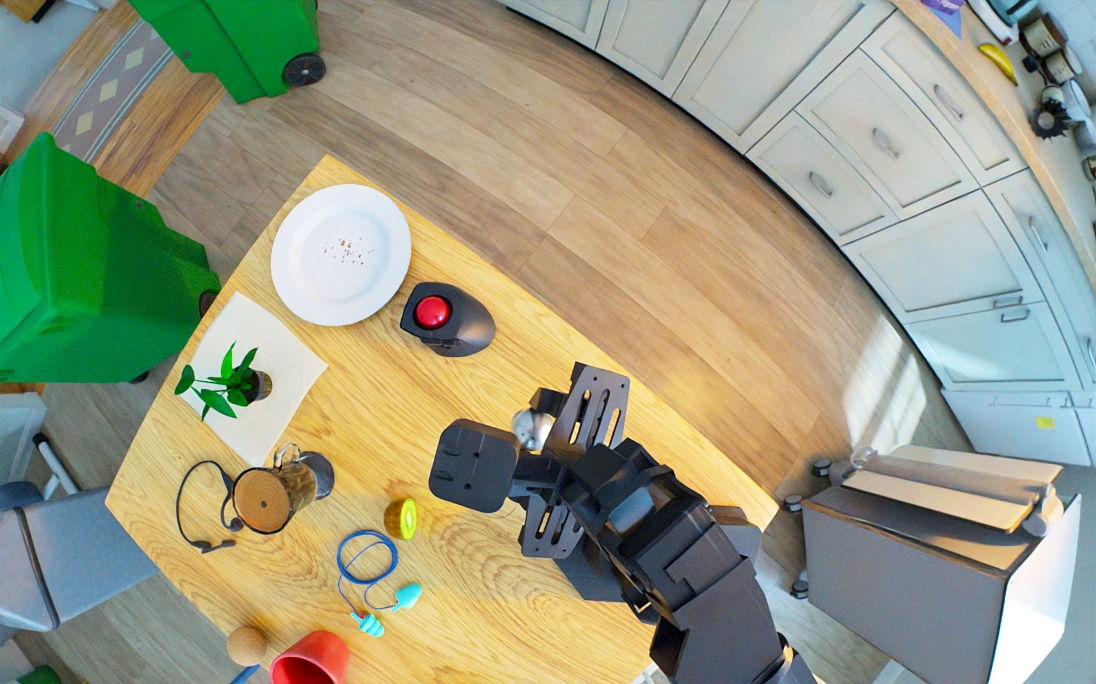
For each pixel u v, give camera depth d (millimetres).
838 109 739
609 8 996
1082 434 496
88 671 1402
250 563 573
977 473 552
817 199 1056
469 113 1341
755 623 161
